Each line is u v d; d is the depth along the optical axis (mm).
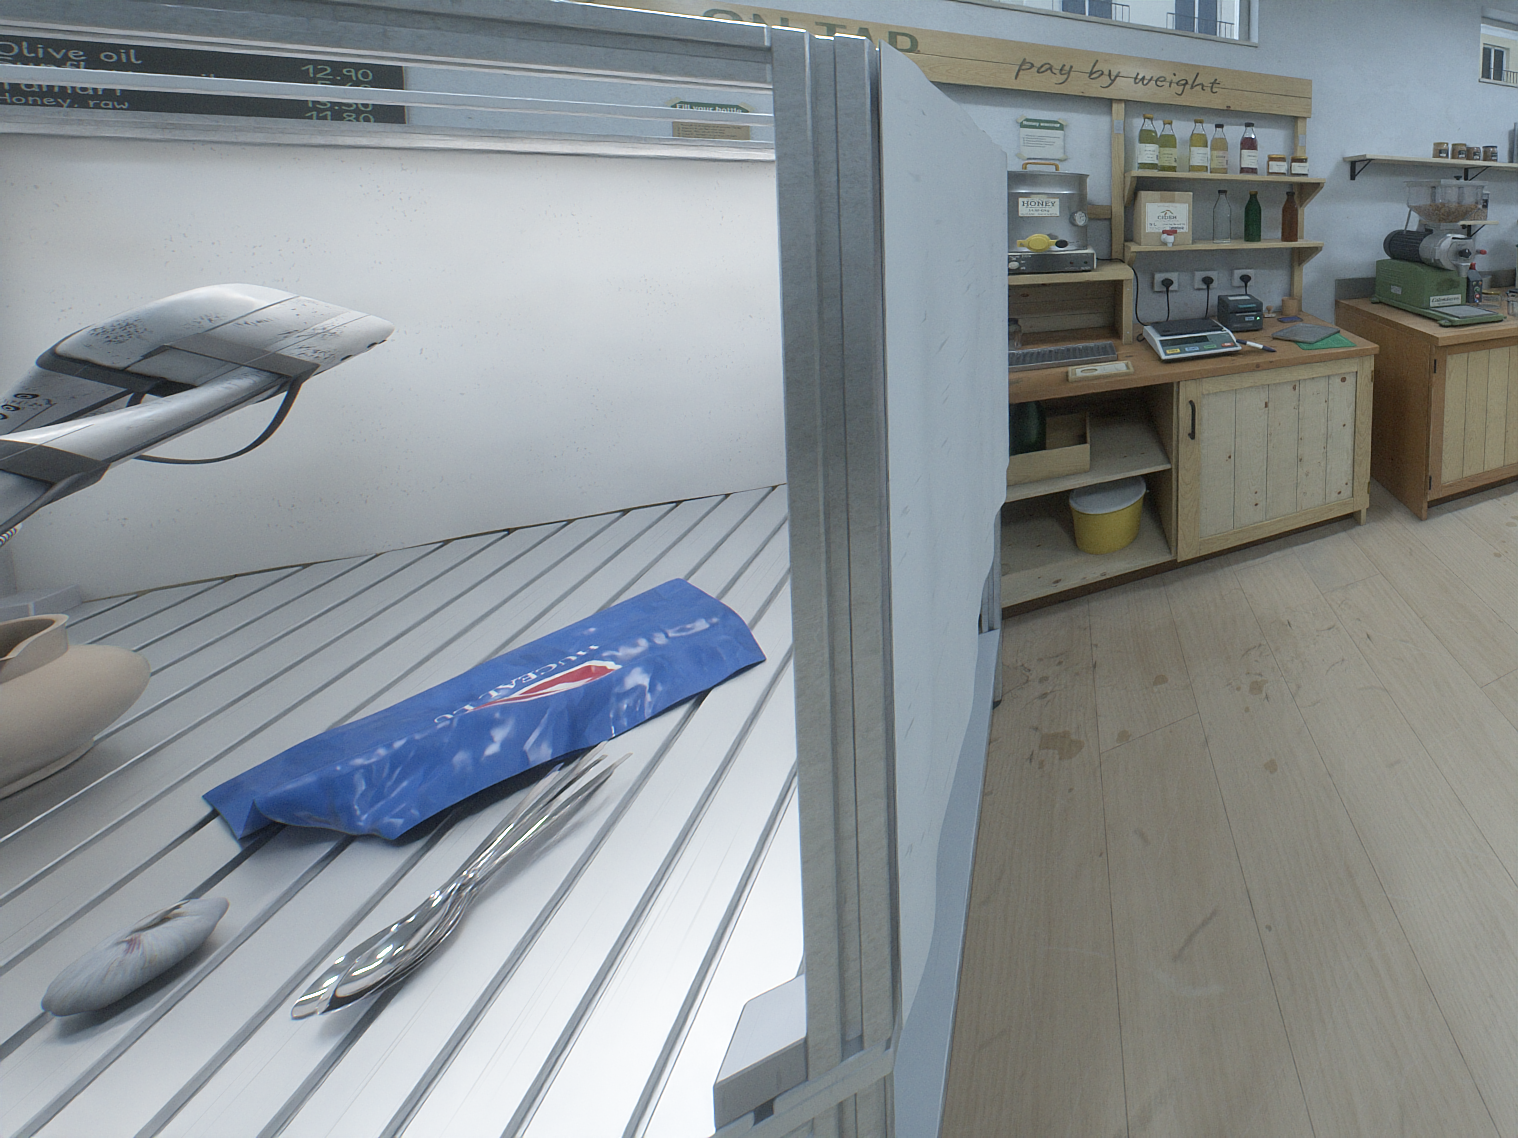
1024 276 1477
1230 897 795
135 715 514
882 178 296
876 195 300
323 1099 299
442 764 450
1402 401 1842
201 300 416
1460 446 1780
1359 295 2331
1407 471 1817
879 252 305
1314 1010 685
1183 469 1415
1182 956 732
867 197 292
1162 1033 664
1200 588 1427
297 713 518
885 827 316
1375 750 1012
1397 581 1465
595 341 833
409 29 220
